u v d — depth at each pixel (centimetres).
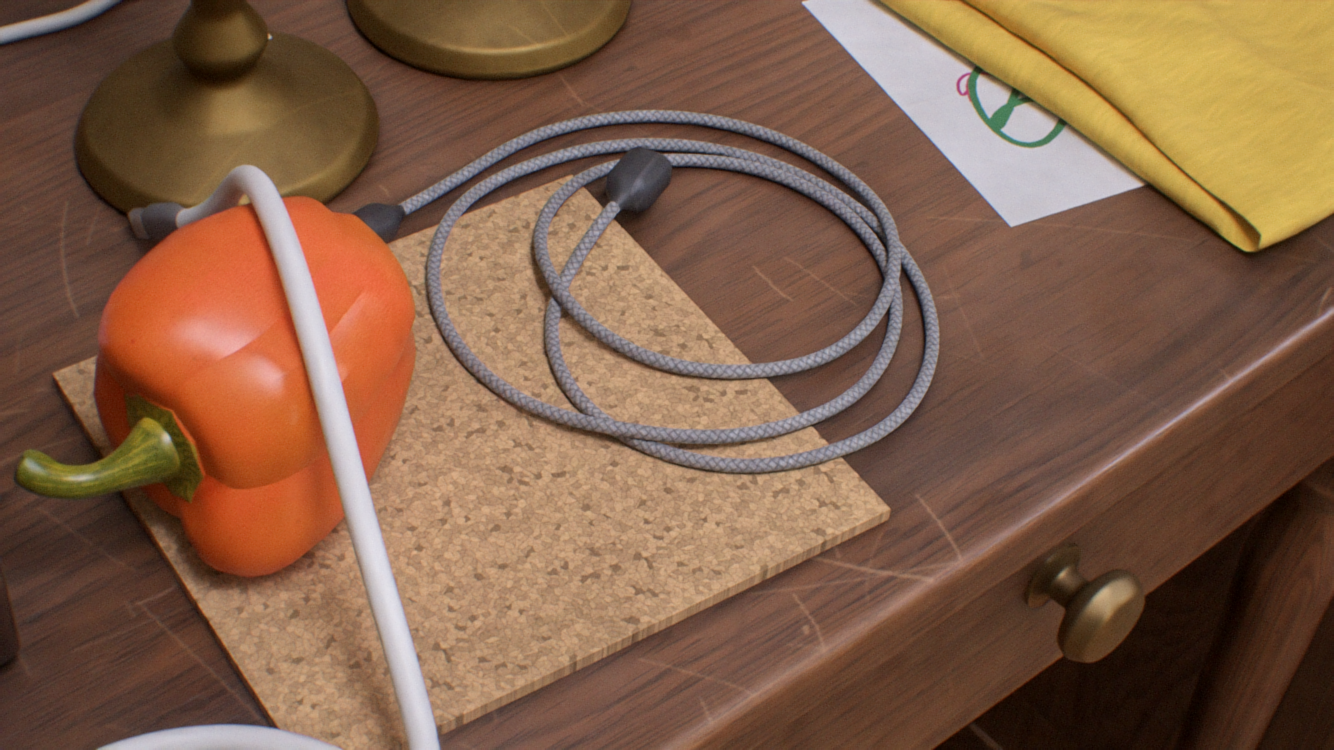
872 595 56.5
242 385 50.7
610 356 61.4
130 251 63.5
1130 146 69.3
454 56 70.0
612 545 56.5
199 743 50.4
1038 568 67.9
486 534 56.4
